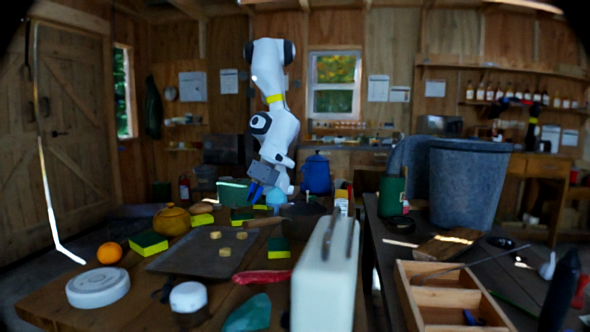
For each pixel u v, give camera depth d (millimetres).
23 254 2043
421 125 2697
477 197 916
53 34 2150
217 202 1235
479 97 2671
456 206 955
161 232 823
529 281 643
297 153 2693
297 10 3018
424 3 2628
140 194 3481
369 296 1562
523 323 495
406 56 2930
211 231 889
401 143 1371
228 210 1122
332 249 420
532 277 661
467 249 797
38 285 1762
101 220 2923
